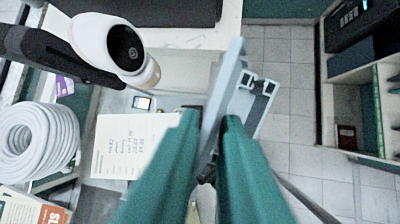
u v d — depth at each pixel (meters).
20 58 0.130
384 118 0.624
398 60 0.629
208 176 0.176
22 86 0.802
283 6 1.061
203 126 0.058
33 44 0.126
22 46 0.119
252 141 0.050
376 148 0.836
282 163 1.046
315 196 0.983
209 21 0.238
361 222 0.921
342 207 0.952
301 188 1.002
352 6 0.848
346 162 0.993
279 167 1.044
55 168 0.221
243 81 0.098
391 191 0.931
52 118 0.212
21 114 0.214
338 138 0.917
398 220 0.903
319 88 1.070
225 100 0.076
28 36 0.122
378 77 0.656
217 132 0.092
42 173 0.210
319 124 1.034
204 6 0.208
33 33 0.124
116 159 0.237
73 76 0.176
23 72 0.800
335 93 0.981
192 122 0.058
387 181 0.943
